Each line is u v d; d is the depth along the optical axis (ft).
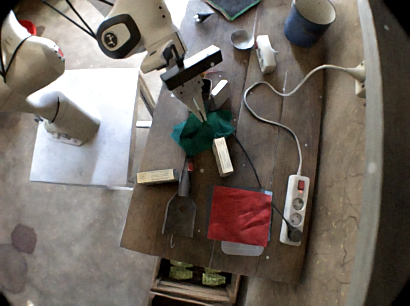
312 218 2.226
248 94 2.396
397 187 0.506
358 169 1.650
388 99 0.555
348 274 1.466
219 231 2.100
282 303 2.379
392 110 0.548
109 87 2.610
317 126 2.329
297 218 2.039
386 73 0.571
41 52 1.327
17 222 4.606
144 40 1.439
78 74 2.648
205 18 2.521
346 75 2.054
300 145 2.286
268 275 2.035
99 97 2.584
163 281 4.136
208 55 1.260
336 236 1.744
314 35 2.169
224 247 2.077
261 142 2.290
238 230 2.098
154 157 2.254
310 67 2.472
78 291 4.341
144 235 2.105
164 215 2.143
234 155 2.262
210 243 2.094
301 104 2.377
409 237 0.481
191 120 1.959
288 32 2.454
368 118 0.602
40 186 4.778
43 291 4.314
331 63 2.421
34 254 4.474
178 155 2.260
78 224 4.625
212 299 3.988
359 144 1.695
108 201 4.728
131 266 4.468
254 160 2.253
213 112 2.290
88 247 4.532
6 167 4.858
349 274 1.455
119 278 4.415
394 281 0.459
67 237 4.566
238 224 2.109
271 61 2.282
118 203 4.722
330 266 1.713
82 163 2.427
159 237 2.102
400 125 0.540
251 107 2.366
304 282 2.050
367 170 0.569
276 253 2.076
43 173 2.402
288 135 2.307
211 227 2.112
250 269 2.047
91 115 2.367
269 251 2.080
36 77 1.384
